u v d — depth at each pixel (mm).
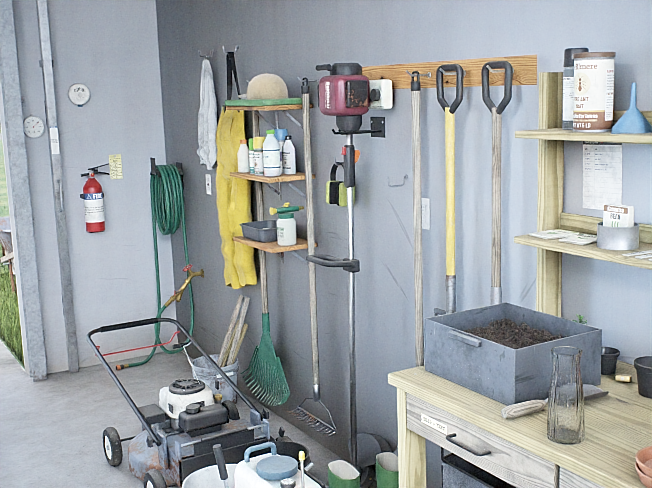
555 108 2472
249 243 3952
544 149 2486
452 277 2951
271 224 4159
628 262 2112
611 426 1965
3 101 4901
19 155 4894
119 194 5324
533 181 2655
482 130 2830
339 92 3156
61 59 5035
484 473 2504
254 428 3551
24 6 4891
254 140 3840
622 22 2297
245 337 4700
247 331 4667
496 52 2729
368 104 3220
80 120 5140
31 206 5064
